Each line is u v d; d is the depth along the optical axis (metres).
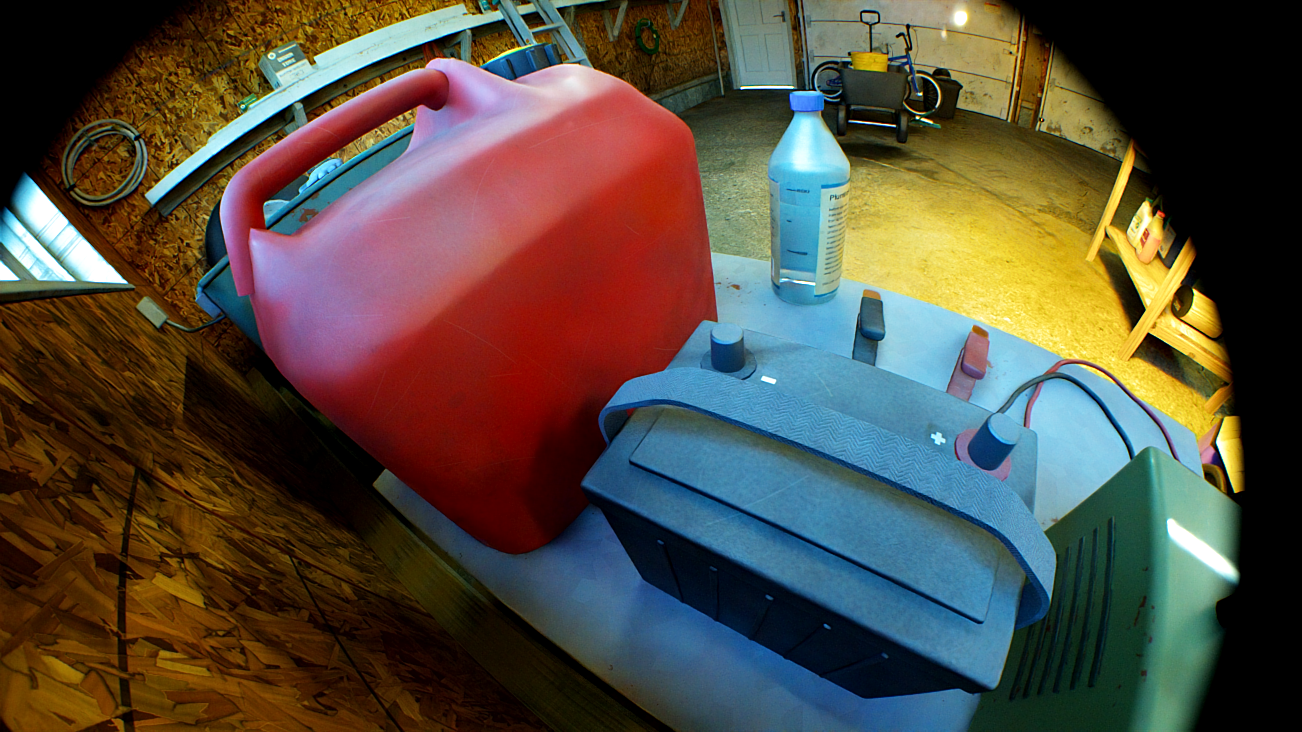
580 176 0.190
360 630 0.386
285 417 1.293
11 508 0.084
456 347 0.186
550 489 0.298
